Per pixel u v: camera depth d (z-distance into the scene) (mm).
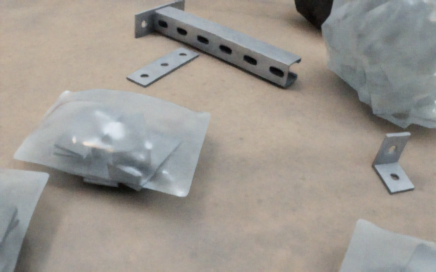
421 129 538
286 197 405
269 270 329
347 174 442
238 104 536
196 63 620
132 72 580
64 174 395
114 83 550
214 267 327
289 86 591
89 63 592
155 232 351
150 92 539
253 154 455
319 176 435
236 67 622
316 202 402
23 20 733
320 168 447
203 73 596
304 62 665
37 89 521
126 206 372
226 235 357
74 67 579
